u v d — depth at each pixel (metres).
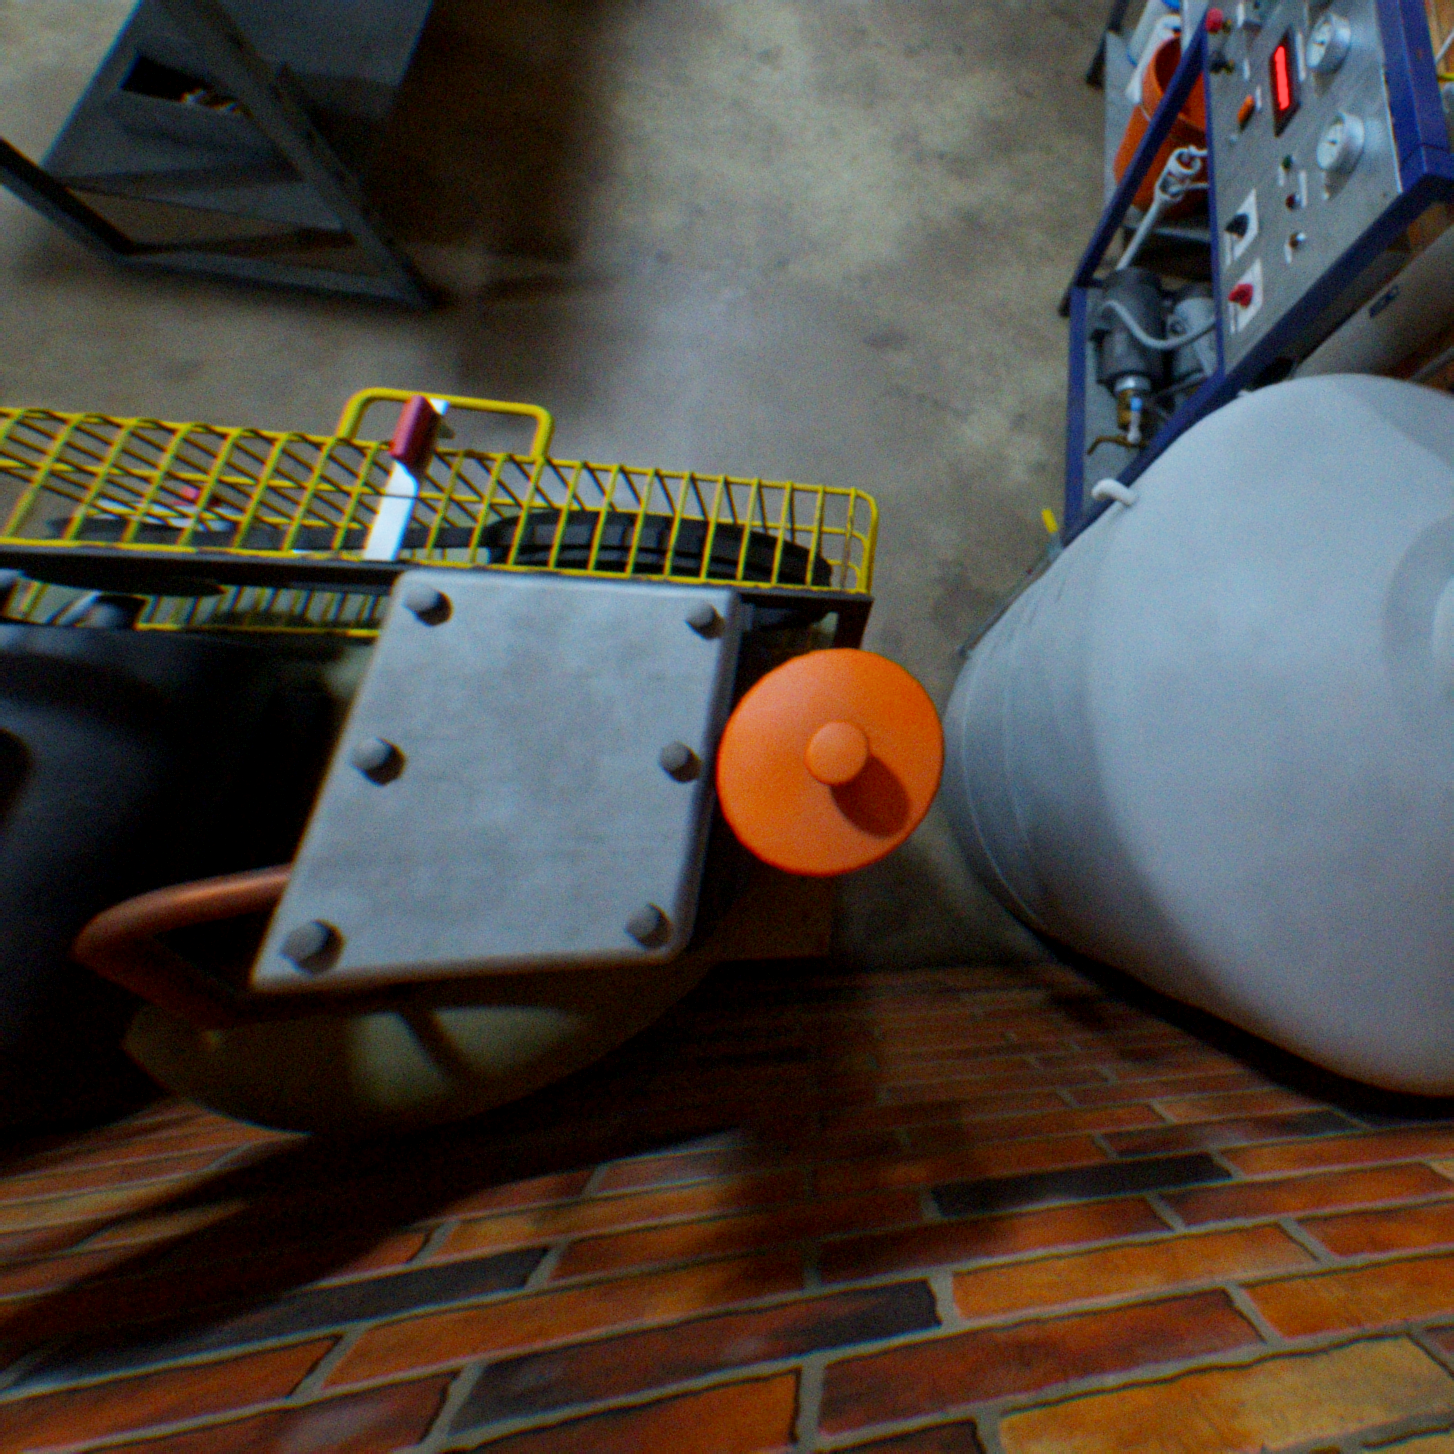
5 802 0.492
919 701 0.438
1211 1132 0.854
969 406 2.260
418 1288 0.611
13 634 0.510
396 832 0.382
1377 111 0.955
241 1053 0.639
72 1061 0.505
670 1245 0.648
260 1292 0.622
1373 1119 0.893
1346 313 1.179
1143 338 1.780
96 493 0.477
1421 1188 0.734
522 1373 0.516
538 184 2.124
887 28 2.628
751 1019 1.335
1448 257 1.442
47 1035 0.494
